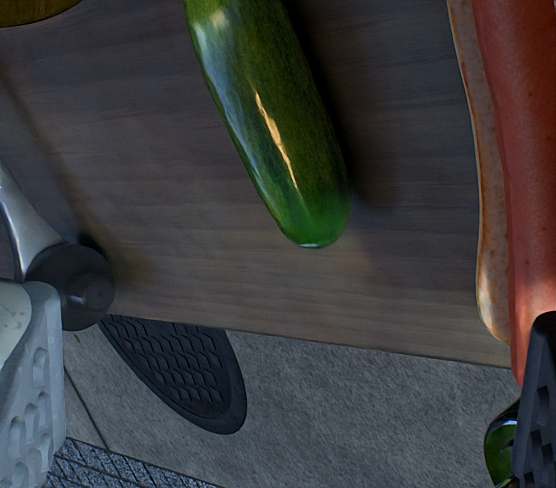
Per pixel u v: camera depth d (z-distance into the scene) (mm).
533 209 337
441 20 384
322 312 529
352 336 521
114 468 4354
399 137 429
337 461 3092
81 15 545
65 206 667
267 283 551
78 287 636
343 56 428
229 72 422
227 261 567
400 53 406
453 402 2568
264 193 446
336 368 2849
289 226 450
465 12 325
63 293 647
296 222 447
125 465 4255
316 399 3000
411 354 496
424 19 389
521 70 313
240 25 415
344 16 416
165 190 574
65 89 594
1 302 113
